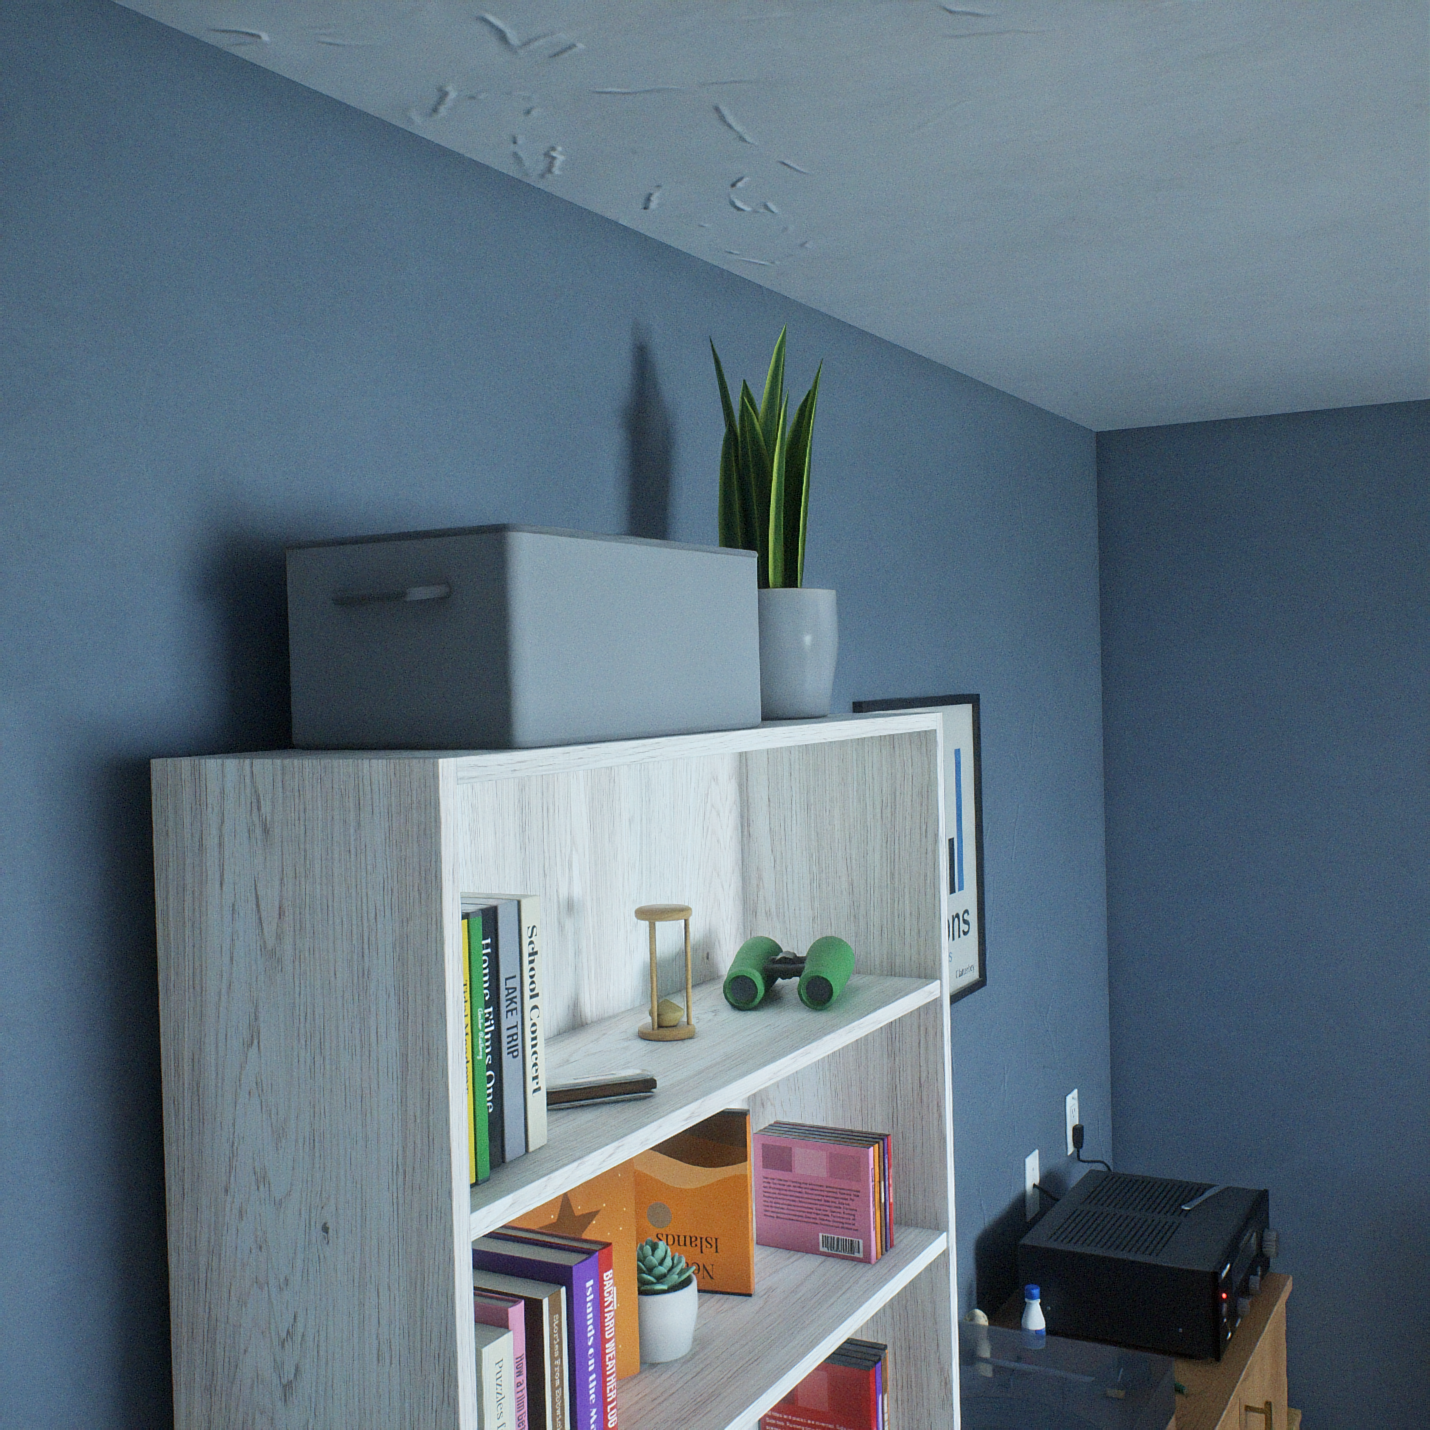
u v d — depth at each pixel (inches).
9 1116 41.92
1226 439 129.36
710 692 54.11
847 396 89.71
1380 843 124.84
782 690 65.53
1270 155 62.16
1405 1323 125.12
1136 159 62.19
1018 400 116.41
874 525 92.82
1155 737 132.84
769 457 67.53
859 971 73.13
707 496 75.39
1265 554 128.22
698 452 74.69
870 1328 73.45
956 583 104.58
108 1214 44.65
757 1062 57.00
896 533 95.72
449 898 40.75
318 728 48.03
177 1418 45.68
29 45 42.92
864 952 72.98
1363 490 124.59
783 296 82.78
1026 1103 115.75
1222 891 130.67
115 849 45.04
